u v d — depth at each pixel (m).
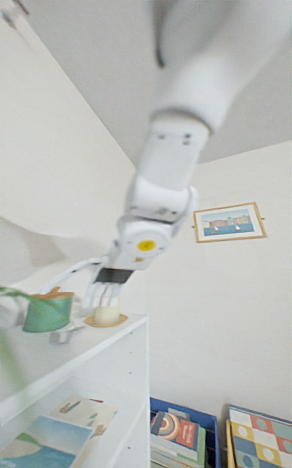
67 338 0.285
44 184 0.534
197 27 0.136
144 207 0.209
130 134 1.031
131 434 0.389
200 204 1.184
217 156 1.229
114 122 0.950
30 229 0.468
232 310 0.881
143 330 0.463
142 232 0.215
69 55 0.659
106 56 0.663
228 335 0.850
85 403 0.387
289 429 0.621
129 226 0.234
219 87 0.154
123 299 0.863
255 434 0.642
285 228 0.920
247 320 0.841
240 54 0.140
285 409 0.686
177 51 0.151
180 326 0.953
